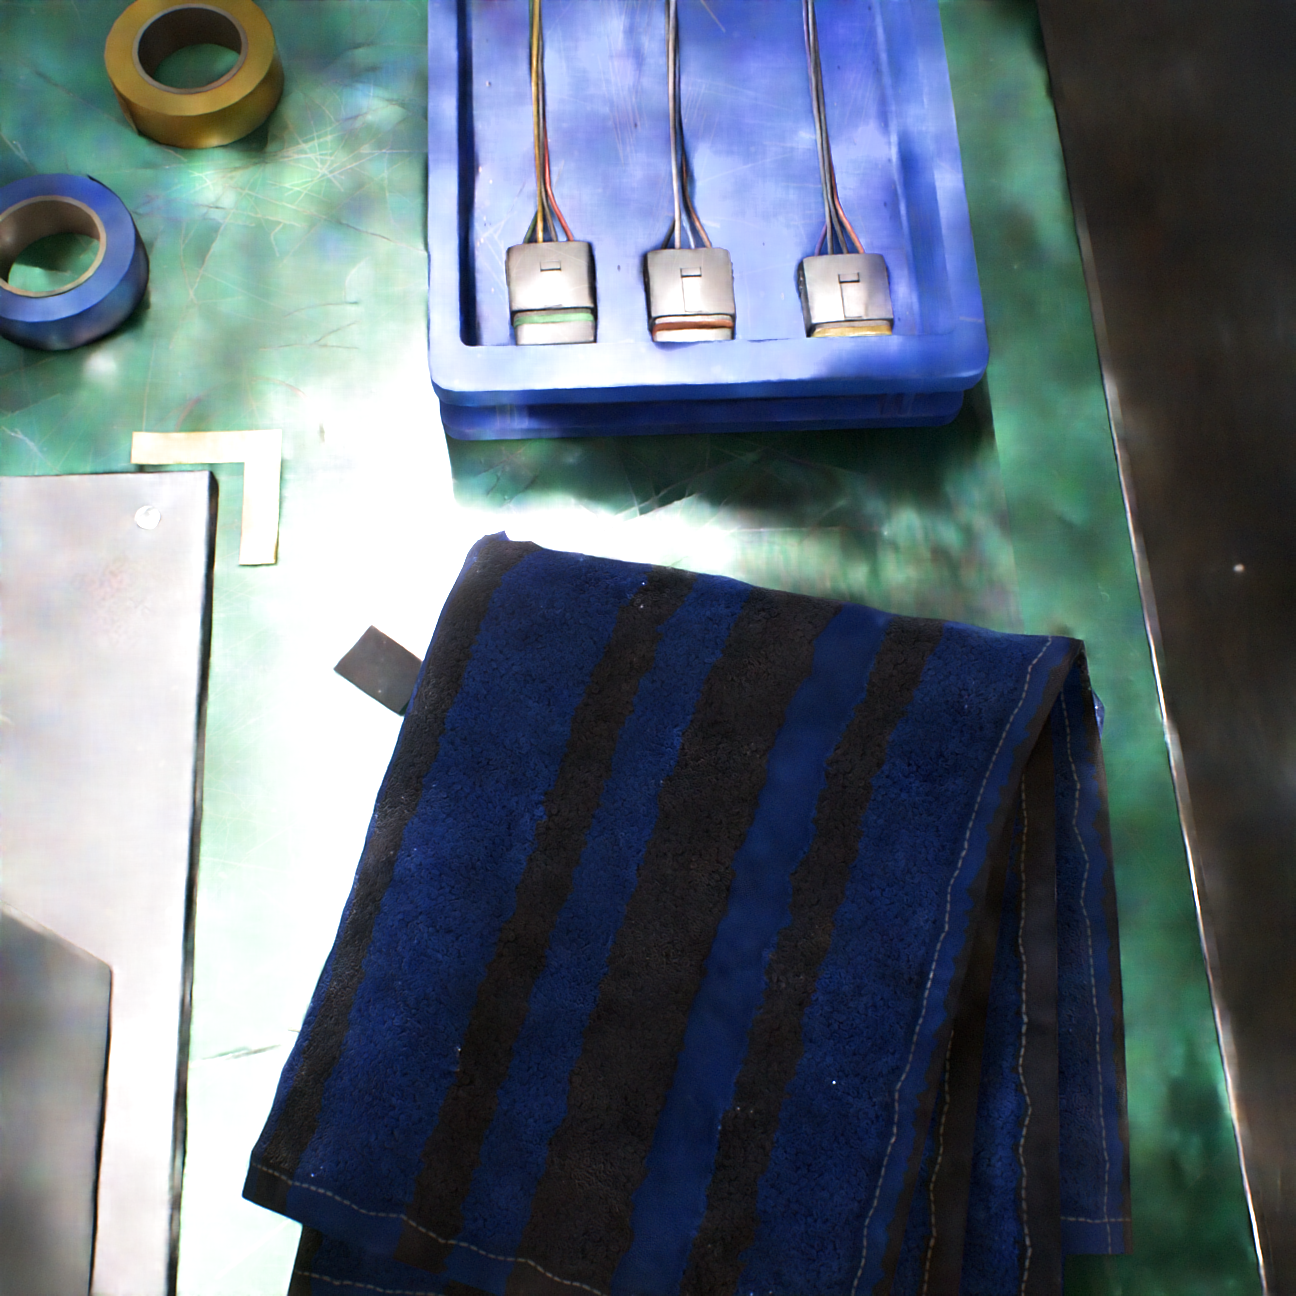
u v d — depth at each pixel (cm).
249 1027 47.6
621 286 56.5
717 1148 43.6
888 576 53.6
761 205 57.9
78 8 61.2
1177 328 57.7
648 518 54.1
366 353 56.1
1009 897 46.9
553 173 58.1
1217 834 50.8
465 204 56.4
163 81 60.1
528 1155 43.3
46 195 55.8
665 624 48.7
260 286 56.9
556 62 60.0
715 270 55.3
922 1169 43.9
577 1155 43.4
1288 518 55.0
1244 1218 46.5
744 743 47.9
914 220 56.9
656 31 60.7
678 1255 42.6
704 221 57.6
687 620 48.8
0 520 51.9
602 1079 44.2
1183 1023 48.5
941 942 45.8
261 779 50.3
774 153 58.8
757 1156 43.6
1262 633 53.4
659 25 60.8
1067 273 58.2
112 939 47.1
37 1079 39.9
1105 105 61.2
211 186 58.4
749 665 48.5
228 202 58.2
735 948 45.6
